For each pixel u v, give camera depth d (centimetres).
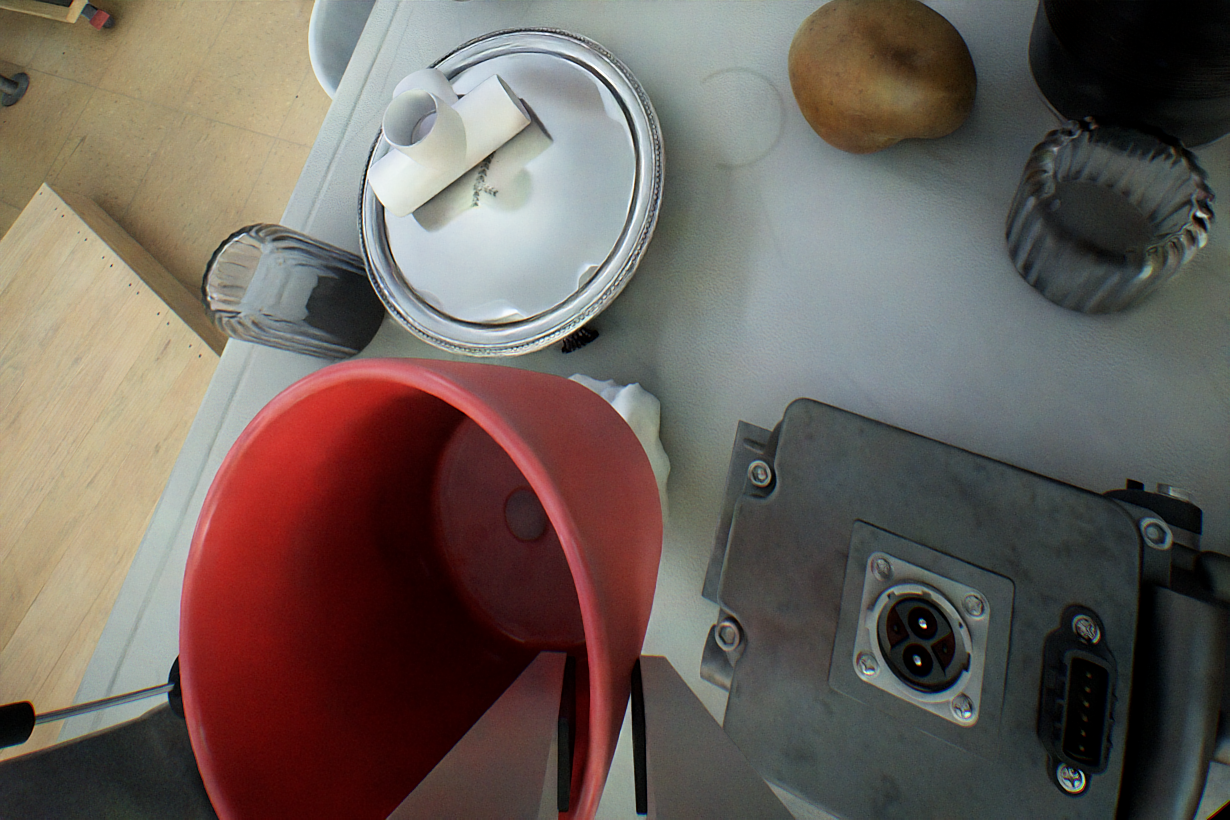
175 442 122.4
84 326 140.2
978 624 23.5
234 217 154.6
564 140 48.5
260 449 19.2
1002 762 22.3
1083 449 35.0
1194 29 29.2
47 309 145.5
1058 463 35.1
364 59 62.0
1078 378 36.3
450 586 24.5
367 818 17.7
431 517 25.3
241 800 17.0
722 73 50.2
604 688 14.6
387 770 18.9
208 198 159.5
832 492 26.9
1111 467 34.4
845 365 40.1
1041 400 36.4
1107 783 21.2
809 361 40.7
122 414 128.5
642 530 19.7
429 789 11.3
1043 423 36.0
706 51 51.3
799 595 25.9
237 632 19.1
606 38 54.6
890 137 40.6
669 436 41.5
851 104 40.0
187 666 18.0
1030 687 22.8
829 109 40.9
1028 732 22.4
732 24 51.5
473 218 48.3
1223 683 23.0
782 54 49.3
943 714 22.9
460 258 47.4
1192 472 33.3
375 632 21.9
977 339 38.5
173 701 28.3
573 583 23.4
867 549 25.5
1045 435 35.8
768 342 41.9
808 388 40.2
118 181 171.5
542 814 11.3
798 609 25.7
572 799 14.9
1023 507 24.8
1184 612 21.7
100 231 153.1
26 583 120.4
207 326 137.2
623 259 43.2
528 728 13.5
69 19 186.1
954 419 37.3
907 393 38.5
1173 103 34.3
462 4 60.9
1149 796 20.2
